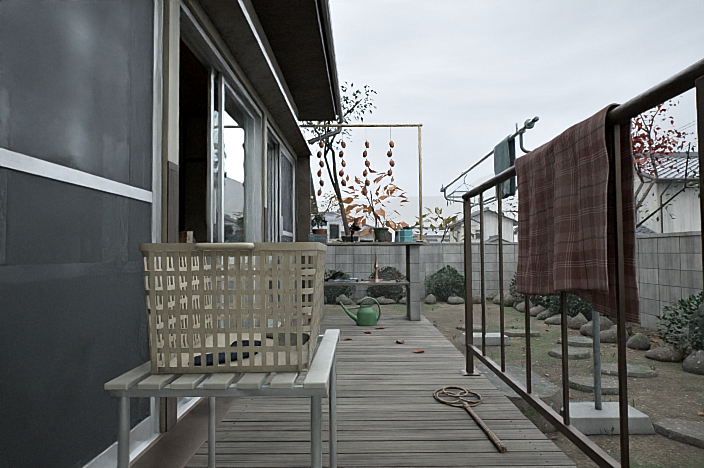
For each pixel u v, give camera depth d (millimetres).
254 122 3575
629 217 1081
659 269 5728
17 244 1047
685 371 3860
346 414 1915
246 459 1503
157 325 880
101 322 1393
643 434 2547
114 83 1471
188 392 794
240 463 1475
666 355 4197
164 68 1792
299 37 3732
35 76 1115
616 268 1069
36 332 1106
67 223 1228
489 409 1961
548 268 1381
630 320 1084
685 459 2236
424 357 2947
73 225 1254
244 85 3017
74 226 1258
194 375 823
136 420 1655
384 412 1935
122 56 1522
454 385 2319
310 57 4116
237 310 830
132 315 1583
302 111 5682
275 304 831
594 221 1132
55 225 1185
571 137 1239
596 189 1103
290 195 5422
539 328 6094
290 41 3802
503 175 1863
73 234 1253
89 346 1323
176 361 915
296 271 830
